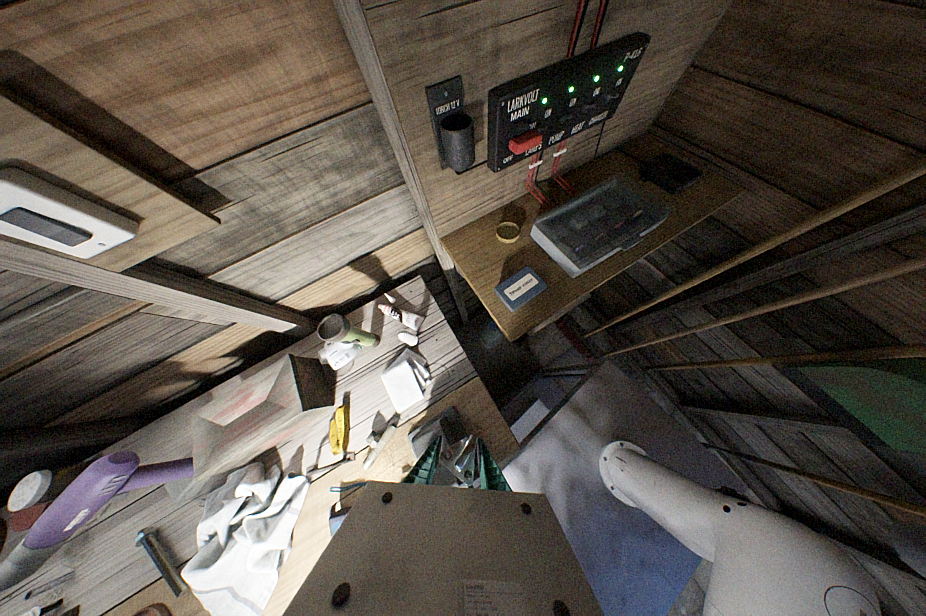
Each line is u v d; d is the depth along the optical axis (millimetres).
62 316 273
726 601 201
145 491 472
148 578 407
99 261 251
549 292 456
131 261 268
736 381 828
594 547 406
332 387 531
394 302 617
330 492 440
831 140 412
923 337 430
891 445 468
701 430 1062
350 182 377
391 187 425
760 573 194
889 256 418
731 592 201
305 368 496
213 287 384
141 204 233
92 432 478
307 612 68
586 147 556
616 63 359
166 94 210
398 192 437
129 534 440
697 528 263
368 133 329
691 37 435
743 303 682
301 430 496
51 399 396
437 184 410
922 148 344
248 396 442
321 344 583
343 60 257
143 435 525
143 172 223
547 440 486
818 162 439
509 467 471
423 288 627
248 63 222
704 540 260
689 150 607
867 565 732
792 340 620
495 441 451
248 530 392
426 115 304
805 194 476
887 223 384
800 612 171
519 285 444
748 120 490
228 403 439
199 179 270
